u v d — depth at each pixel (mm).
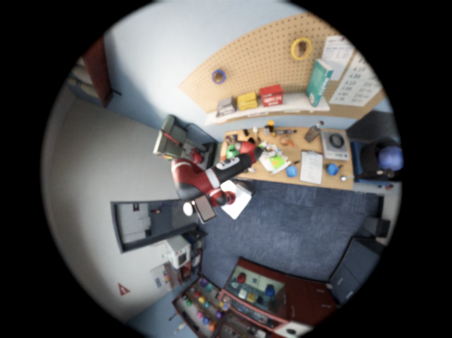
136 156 868
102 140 408
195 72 282
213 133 1158
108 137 468
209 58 202
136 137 816
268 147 702
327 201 706
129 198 783
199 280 1582
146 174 1040
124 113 527
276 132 661
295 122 526
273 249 1047
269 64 182
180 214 2865
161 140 677
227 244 1611
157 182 1224
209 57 196
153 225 2441
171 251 1082
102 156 439
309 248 668
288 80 222
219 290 1204
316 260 494
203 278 1609
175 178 299
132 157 815
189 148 1798
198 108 650
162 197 1312
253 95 362
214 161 1436
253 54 157
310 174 464
